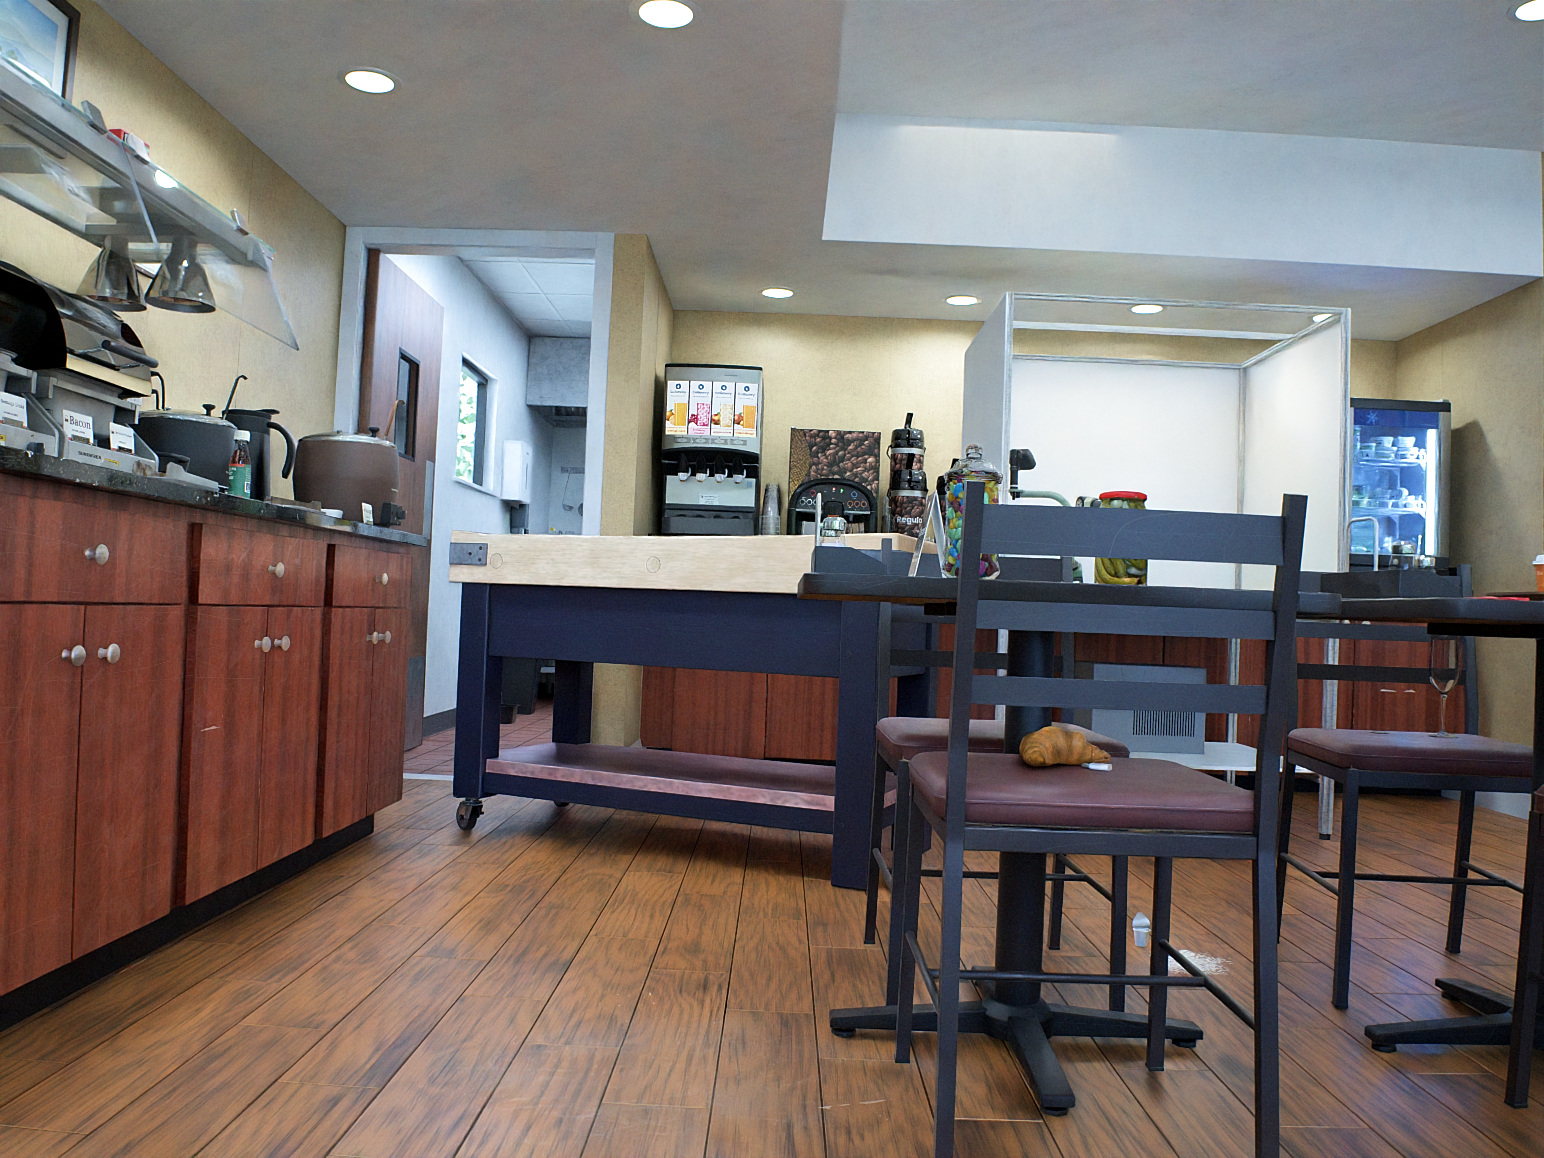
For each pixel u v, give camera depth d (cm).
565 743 385.7
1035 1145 149.7
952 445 550.9
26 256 254.8
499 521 709.7
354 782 293.3
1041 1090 159.8
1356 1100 165.8
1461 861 243.9
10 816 157.6
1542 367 436.5
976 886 298.7
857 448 498.4
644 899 272.1
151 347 310.0
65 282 270.0
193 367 333.3
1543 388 435.6
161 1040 170.7
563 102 327.5
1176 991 216.1
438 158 372.7
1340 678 249.3
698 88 315.7
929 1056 180.2
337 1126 146.3
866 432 498.5
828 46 288.7
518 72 309.3
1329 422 396.8
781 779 322.9
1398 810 448.9
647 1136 148.5
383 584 303.9
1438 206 438.5
